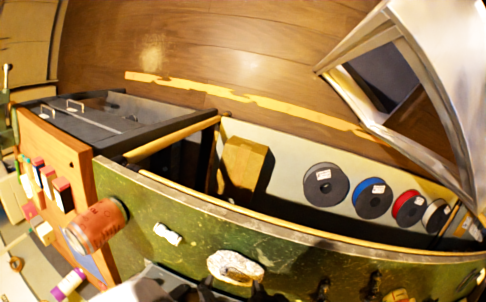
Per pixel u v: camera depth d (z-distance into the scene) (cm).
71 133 37.8
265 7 80.2
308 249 23.0
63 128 39.1
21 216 63.3
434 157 29.9
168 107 92.7
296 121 93.4
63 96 71.7
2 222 53.5
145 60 105.8
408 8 11.5
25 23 73.3
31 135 35.7
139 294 5.1
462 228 58.3
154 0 92.4
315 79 84.8
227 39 90.2
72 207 34.4
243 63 91.9
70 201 33.4
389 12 13.1
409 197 66.2
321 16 74.4
